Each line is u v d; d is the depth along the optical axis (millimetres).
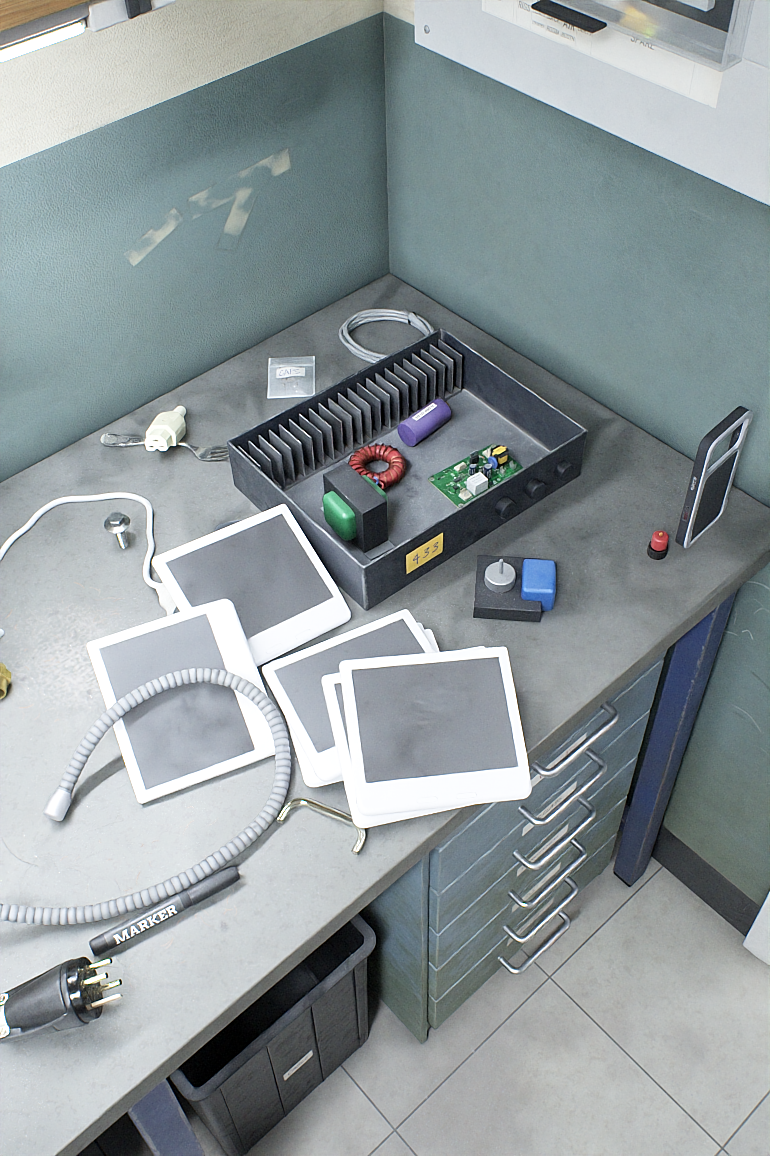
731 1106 1650
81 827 1024
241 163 1309
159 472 1329
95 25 826
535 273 1363
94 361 1324
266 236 1398
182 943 949
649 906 1853
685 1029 1723
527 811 1348
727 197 1097
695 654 1396
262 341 1496
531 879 1564
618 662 1130
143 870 994
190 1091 1339
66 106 1123
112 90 1147
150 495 1304
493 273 1422
